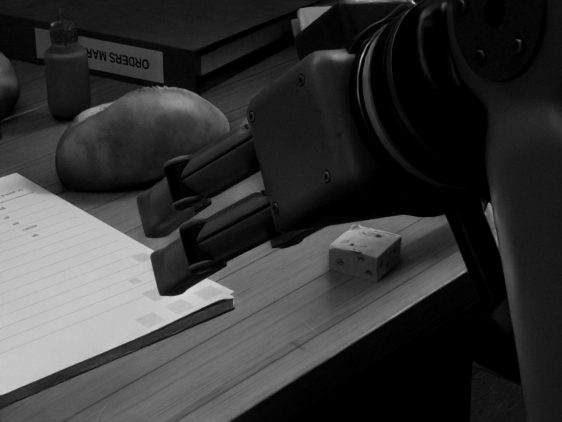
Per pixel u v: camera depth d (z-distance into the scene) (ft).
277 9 4.581
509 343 1.509
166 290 1.896
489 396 7.074
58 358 2.765
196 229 1.764
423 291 3.050
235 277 3.123
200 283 3.027
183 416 2.619
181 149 3.557
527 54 1.222
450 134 1.400
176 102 3.562
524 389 1.298
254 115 1.600
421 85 1.364
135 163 3.513
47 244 3.227
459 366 5.590
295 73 1.517
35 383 2.694
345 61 1.505
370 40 1.509
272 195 1.588
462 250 1.552
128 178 3.530
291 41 4.614
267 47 4.561
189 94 3.618
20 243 3.234
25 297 2.997
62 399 2.679
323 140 1.485
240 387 2.708
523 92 1.242
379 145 1.473
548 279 1.235
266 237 1.672
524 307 1.269
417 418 5.447
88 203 3.494
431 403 5.499
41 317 2.916
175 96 3.574
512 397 7.062
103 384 2.725
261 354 2.819
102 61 4.313
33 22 4.409
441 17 1.369
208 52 4.234
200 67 4.212
